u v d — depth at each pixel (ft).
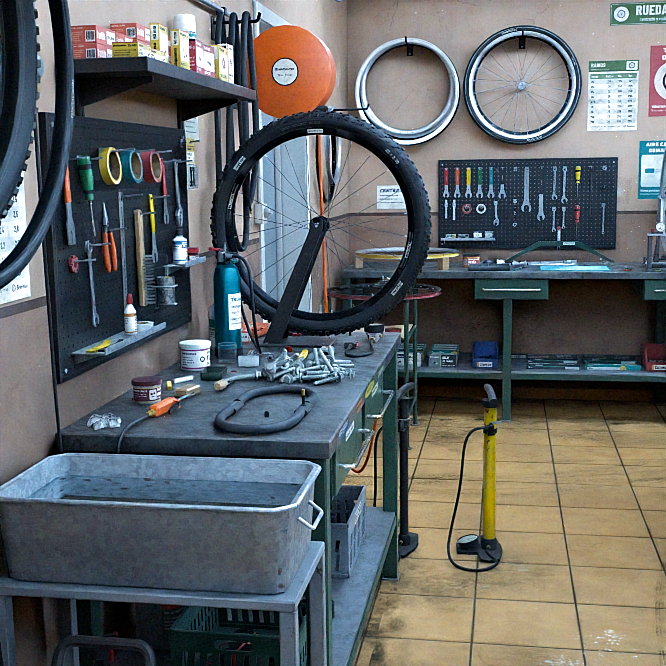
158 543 6.129
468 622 10.918
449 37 20.713
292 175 16.878
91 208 7.797
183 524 6.073
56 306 7.413
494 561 12.543
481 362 19.740
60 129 5.234
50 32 7.394
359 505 10.636
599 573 12.189
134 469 7.075
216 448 7.198
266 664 7.570
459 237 21.056
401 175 10.611
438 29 20.725
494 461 12.719
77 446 7.374
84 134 7.866
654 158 20.407
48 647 7.481
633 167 20.508
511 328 19.325
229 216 10.992
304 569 6.484
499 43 20.313
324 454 7.073
